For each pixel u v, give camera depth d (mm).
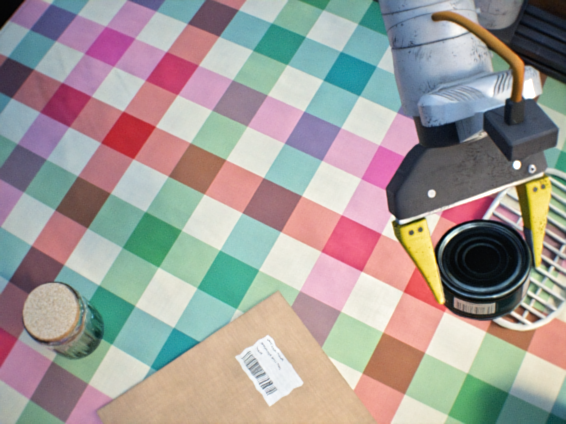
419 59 490
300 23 1054
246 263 908
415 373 848
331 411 829
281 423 824
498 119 420
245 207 938
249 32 1050
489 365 849
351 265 904
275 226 927
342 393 837
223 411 831
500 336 862
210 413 830
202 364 854
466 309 561
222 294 892
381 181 949
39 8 1084
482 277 559
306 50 1034
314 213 933
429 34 480
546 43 986
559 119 982
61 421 831
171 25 1059
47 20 1073
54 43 1054
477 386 839
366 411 828
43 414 834
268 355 857
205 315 882
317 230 923
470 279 560
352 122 985
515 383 838
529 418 821
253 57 1031
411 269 900
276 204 939
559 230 916
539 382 838
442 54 483
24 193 954
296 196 943
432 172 524
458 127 499
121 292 895
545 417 820
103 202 945
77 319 788
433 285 557
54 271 908
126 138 983
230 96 1006
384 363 854
